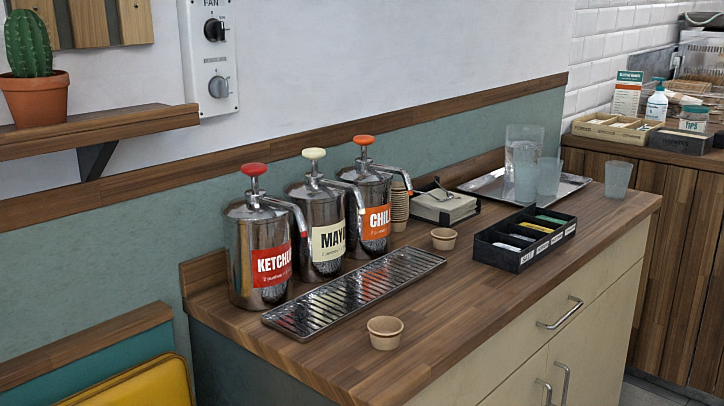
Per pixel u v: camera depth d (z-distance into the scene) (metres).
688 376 2.302
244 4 1.165
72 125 0.850
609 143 2.259
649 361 2.372
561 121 2.357
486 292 1.227
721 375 2.228
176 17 1.067
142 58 1.038
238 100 1.160
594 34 2.416
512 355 1.278
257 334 1.076
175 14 1.064
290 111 1.313
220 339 1.165
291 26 1.262
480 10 1.768
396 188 1.475
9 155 0.799
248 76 1.210
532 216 1.486
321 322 1.092
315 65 1.337
